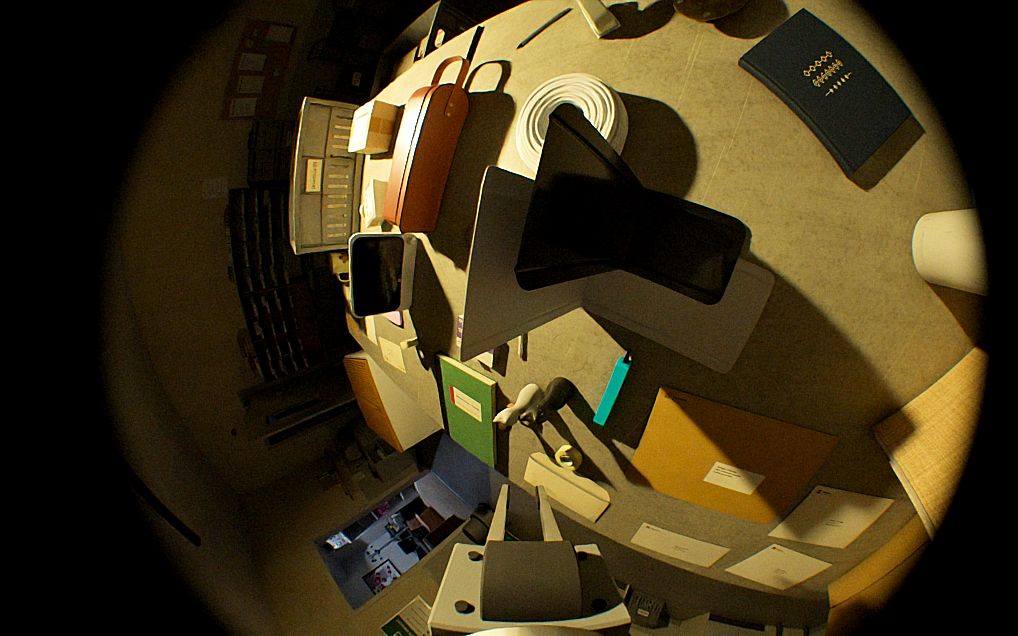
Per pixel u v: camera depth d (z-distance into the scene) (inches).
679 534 14.53
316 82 55.05
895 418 4.54
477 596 2.43
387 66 31.99
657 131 10.17
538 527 81.15
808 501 8.28
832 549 6.35
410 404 54.36
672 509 14.60
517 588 2.35
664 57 8.31
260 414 64.66
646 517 16.10
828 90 3.89
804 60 3.92
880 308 5.40
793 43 3.78
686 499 13.73
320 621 30.88
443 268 22.13
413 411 54.67
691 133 9.27
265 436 58.23
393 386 51.57
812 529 7.81
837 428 7.37
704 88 7.98
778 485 9.65
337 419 117.95
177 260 32.20
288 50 35.39
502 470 25.40
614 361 14.94
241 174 47.32
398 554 149.37
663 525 15.32
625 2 7.64
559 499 20.94
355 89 63.38
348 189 29.42
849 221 5.81
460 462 99.88
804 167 6.56
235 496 53.14
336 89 57.35
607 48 9.63
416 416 55.07
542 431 19.99
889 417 4.97
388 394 50.20
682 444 13.26
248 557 33.33
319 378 98.50
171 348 33.16
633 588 61.90
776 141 6.98
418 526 163.39
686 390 12.72
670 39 7.64
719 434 11.78
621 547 59.38
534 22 10.99
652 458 14.68
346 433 118.39
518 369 19.68
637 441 15.21
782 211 7.91
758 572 10.34
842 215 5.98
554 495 21.16
